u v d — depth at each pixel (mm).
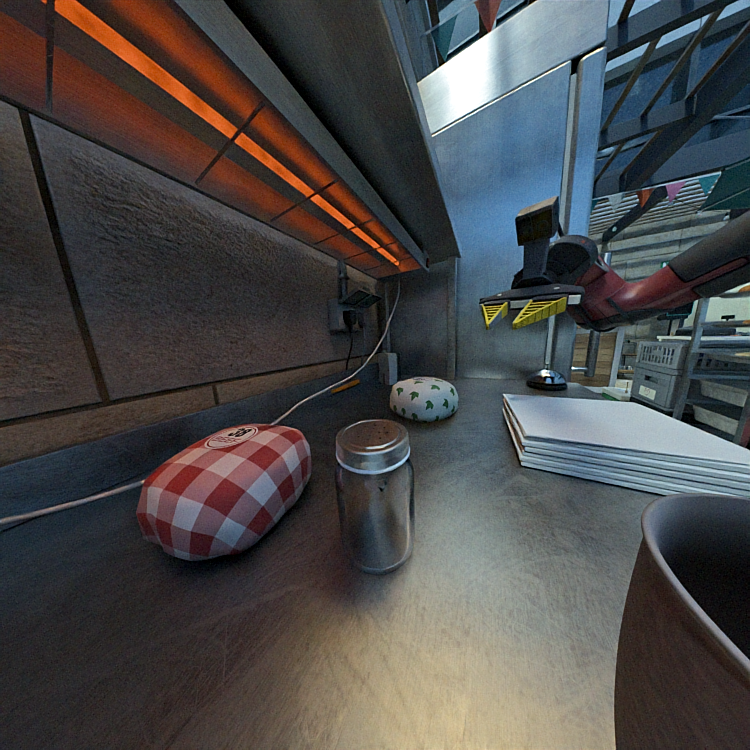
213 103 172
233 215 358
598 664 85
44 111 134
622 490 176
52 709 79
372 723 75
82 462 203
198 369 325
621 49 1171
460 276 646
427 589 115
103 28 114
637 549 128
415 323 752
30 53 123
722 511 54
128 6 116
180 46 136
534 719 73
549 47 454
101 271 235
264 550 143
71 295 221
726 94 1364
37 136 194
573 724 72
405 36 943
